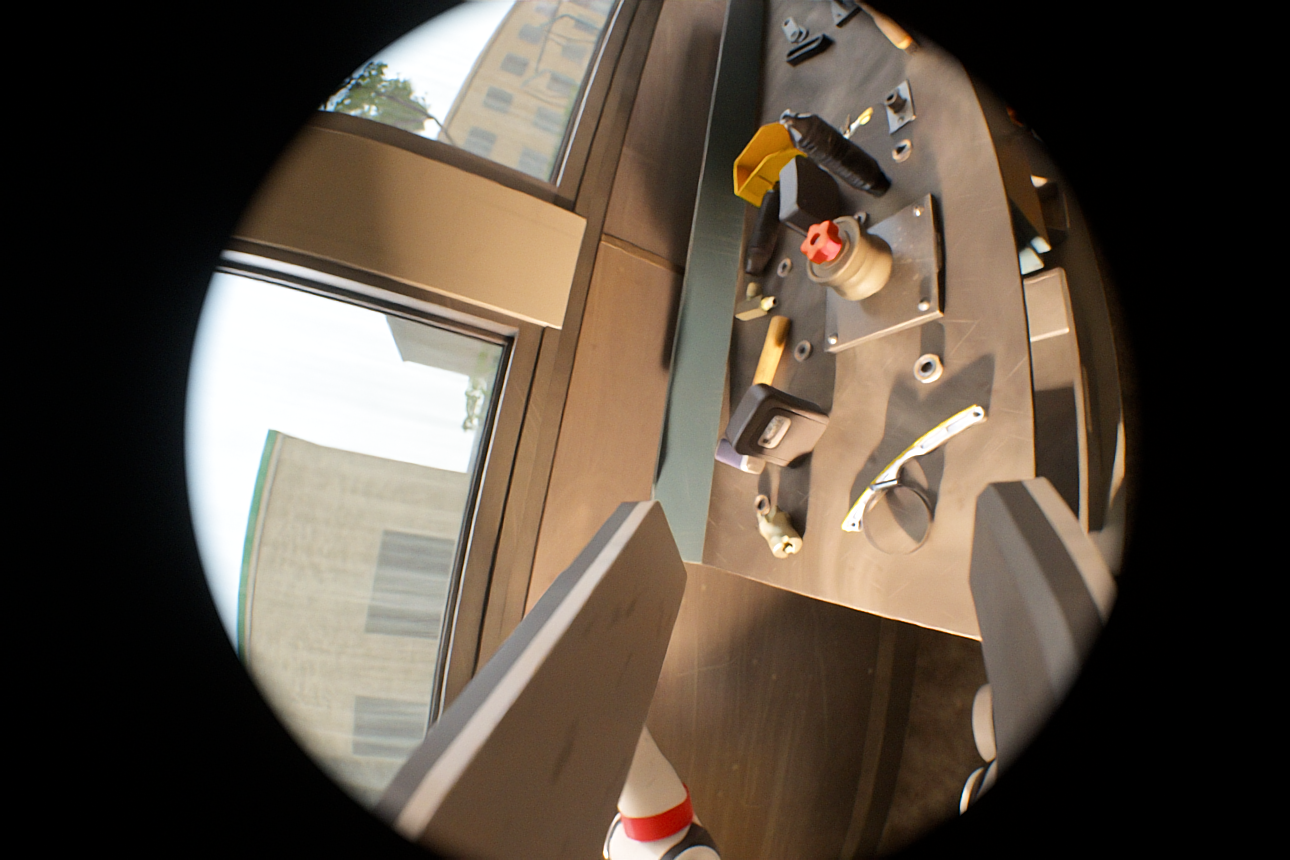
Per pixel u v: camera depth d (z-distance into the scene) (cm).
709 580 93.7
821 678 106.1
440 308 75.3
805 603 106.0
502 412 77.7
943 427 40.8
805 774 100.8
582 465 83.3
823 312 61.9
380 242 69.3
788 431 55.2
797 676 102.5
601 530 6.8
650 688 6.4
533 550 77.0
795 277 69.8
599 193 91.4
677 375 77.8
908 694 115.0
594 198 90.7
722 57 94.5
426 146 75.4
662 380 93.8
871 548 46.3
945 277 44.6
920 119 50.7
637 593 6.4
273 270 65.2
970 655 104.7
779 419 54.0
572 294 86.0
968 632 34.8
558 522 79.9
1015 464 34.6
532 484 78.3
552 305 83.1
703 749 88.3
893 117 54.9
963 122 44.2
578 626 5.0
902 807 105.5
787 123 47.9
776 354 67.3
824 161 50.9
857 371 53.8
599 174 91.9
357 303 73.6
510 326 80.1
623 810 38.9
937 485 41.0
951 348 42.6
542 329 83.1
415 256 72.0
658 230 97.7
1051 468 78.5
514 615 74.1
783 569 57.8
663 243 98.0
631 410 89.5
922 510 41.9
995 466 36.2
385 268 69.4
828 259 48.6
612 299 90.3
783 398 52.6
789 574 56.5
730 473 74.1
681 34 109.9
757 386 54.1
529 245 82.1
